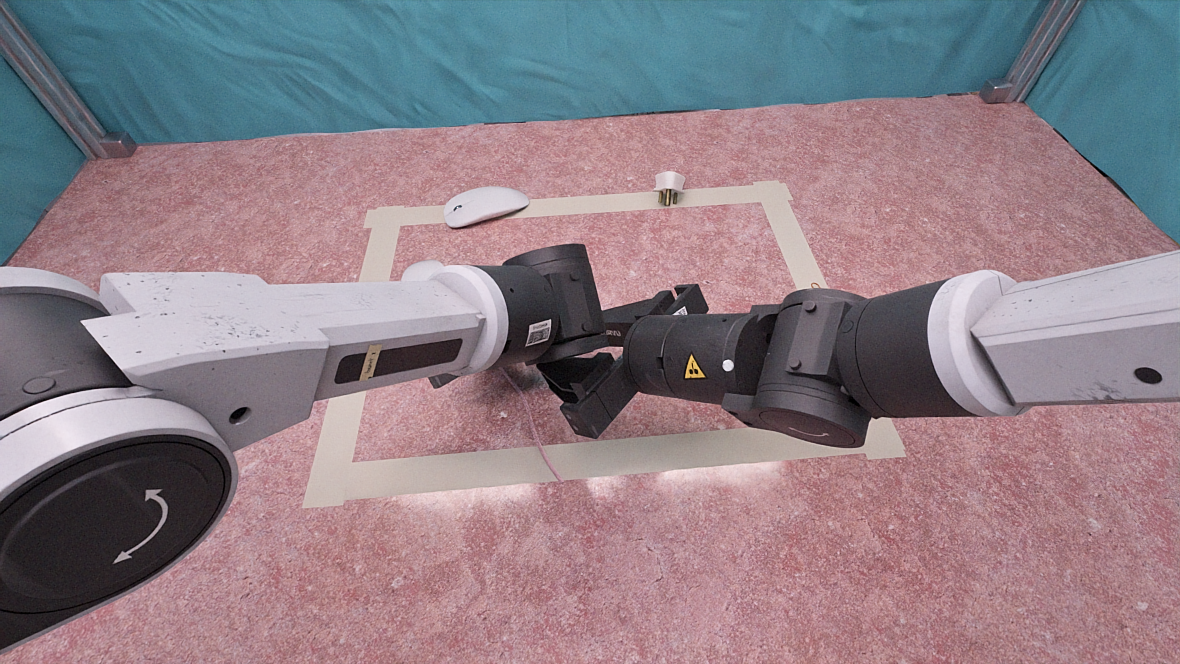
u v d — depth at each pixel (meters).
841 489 0.489
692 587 0.442
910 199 0.731
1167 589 0.435
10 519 0.127
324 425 0.537
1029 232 0.688
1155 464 0.499
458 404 0.550
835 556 0.454
